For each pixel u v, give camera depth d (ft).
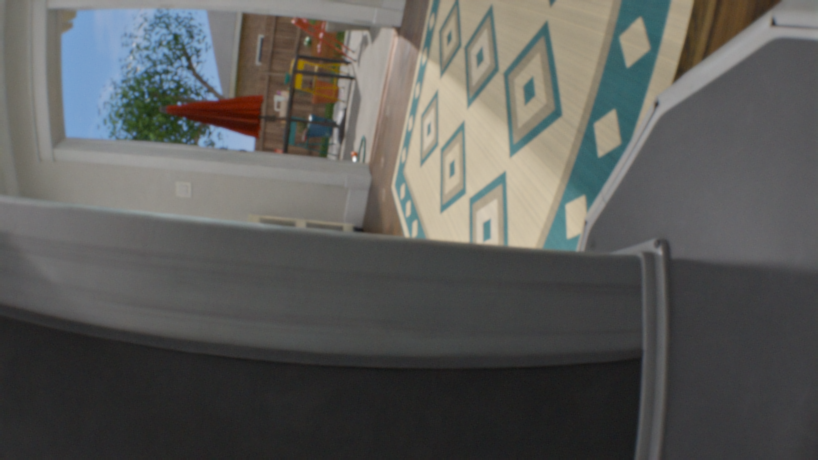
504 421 0.793
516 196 3.496
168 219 0.767
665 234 0.942
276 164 10.399
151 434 0.663
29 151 9.222
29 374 0.630
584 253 0.922
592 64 2.539
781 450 0.479
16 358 0.630
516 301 0.858
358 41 17.480
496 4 4.091
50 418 0.620
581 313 0.881
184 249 0.759
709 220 0.802
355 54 18.073
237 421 0.703
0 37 7.505
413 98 7.244
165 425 0.673
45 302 0.675
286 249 0.797
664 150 0.962
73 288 0.695
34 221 0.704
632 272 0.933
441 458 0.753
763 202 0.650
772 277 0.610
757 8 1.242
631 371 0.872
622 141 2.245
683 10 1.708
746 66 0.682
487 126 4.183
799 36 0.522
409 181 7.006
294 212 11.049
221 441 0.688
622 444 0.825
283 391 0.733
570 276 0.896
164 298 0.731
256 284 0.771
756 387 0.595
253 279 0.772
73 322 0.676
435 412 0.774
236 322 0.748
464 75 4.915
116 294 0.713
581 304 0.886
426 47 6.688
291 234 0.806
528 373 0.826
